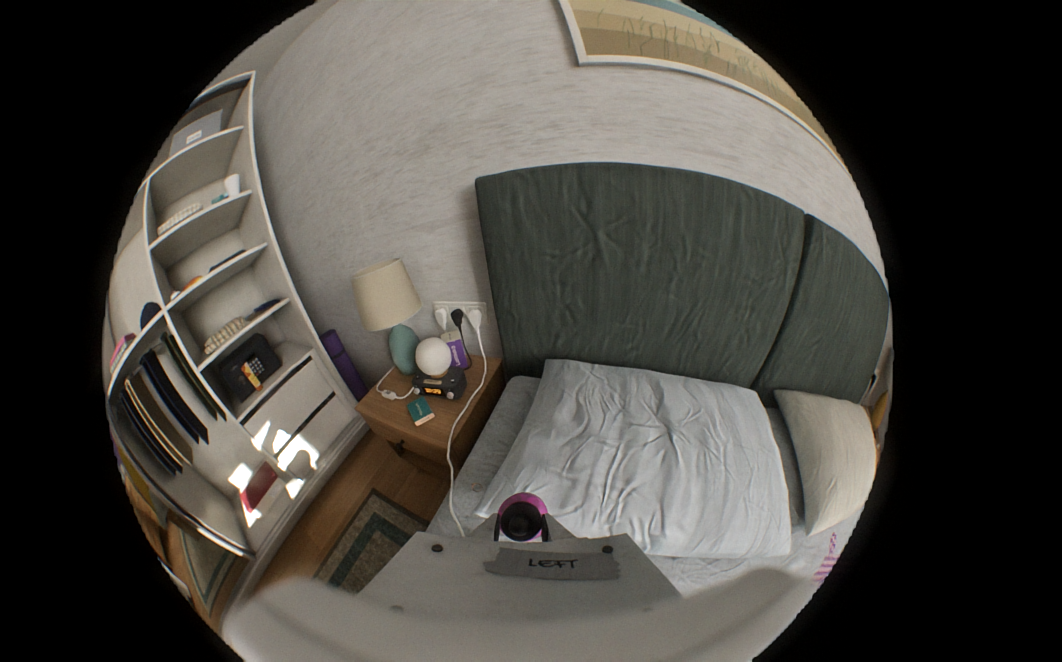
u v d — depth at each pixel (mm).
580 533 279
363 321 669
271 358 864
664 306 458
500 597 63
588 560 84
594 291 516
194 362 432
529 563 87
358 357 1370
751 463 231
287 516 737
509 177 430
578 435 383
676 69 146
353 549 718
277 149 583
